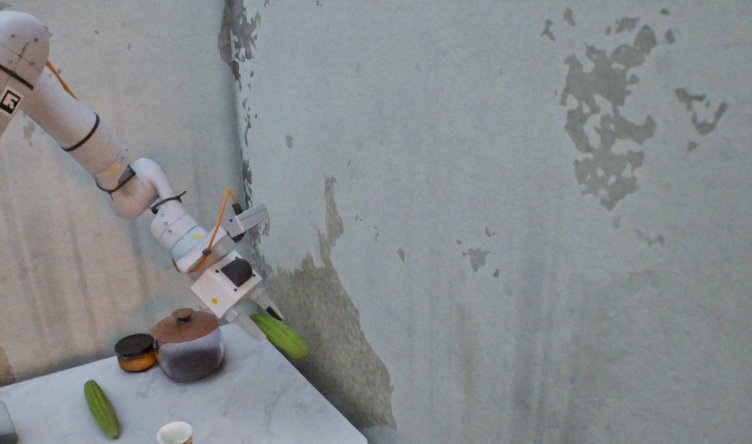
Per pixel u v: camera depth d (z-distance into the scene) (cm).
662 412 42.6
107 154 72.8
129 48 100.1
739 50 32.3
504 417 60.7
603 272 45.7
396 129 67.7
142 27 100.6
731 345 36.6
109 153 73.1
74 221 101.6
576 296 48.8
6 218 93.7
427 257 67.5
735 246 35.2
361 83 72.3
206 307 122.8
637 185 41.3
